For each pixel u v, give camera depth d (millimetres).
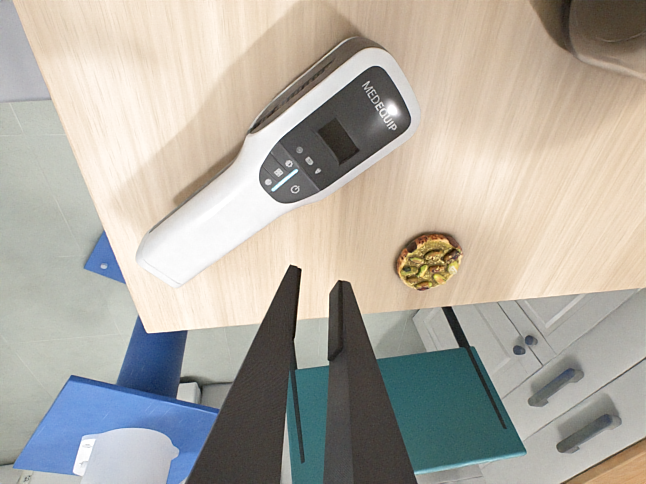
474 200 341
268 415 97
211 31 225
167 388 778
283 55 240
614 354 893
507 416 613
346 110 213
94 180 272
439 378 660
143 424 676
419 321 1583
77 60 224
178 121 256
